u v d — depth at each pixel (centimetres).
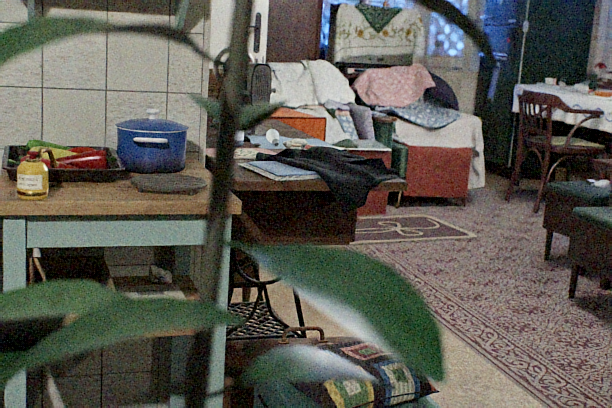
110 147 210.7
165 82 215.3
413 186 547.6
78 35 47.8
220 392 64.6
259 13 505.4
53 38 49.6
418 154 544.0
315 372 70.4
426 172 549.4
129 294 198.6
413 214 534.4
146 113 215.5
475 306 365.2
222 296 180.0
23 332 64.9
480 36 59.3
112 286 184.3
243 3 58.3
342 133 523.9
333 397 176.3
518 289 393.7
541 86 630.9
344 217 246.1
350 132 537.1
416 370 47.1
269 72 266.0
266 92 267.1
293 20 610.4
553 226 438.0
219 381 184.1
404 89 596.8
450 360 305.3
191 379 62.7
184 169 205.6
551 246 478.6
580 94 578.4
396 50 637.1
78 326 56.7
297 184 206.3
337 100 560.9
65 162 187.5
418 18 635.6
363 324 48.8
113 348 226.5
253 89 265.7
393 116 585.5
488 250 460.6
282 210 240.0
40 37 49.6
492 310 361.4
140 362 229.6
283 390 189.6
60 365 223.2
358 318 49.2
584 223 371.2
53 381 223.6
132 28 50.5
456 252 452.0
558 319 355.5
